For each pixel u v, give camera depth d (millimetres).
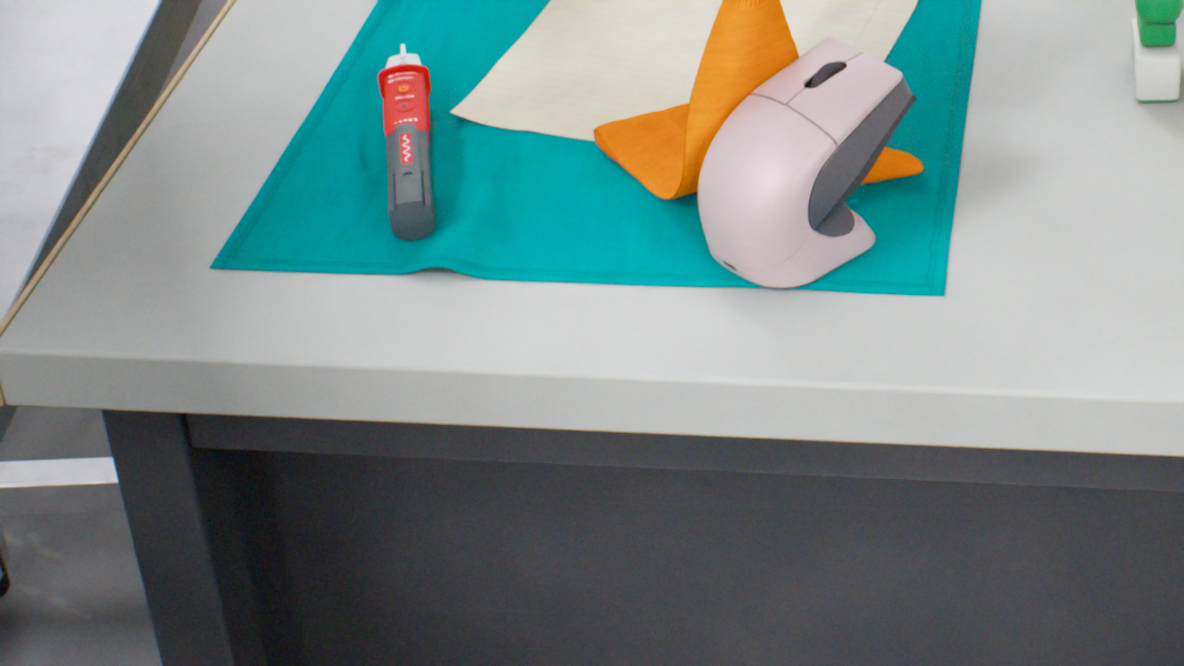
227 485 1246
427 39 1377
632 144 1263
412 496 1286
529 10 1404
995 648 1309
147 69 1585
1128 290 1160
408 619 1332
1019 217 1216
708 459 1173
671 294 1161
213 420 1185
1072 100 1314
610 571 1302
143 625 2217
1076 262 1181
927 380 1101
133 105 1551
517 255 1189
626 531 1287
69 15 1596
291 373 1120
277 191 1240
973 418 1103
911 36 1375
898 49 1362
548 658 1339
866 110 1154
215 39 1380
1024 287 1163
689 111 1184
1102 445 1105
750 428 1116
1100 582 1279
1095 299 1154
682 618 1316
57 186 1416
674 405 1112
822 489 1262
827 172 1145
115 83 1519
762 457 1169
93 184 1465
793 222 1140
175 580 1235
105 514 2351
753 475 1260
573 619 1323
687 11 1401
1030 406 1097
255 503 1297
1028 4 1408
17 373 1133
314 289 1167
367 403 1126
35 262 1352
